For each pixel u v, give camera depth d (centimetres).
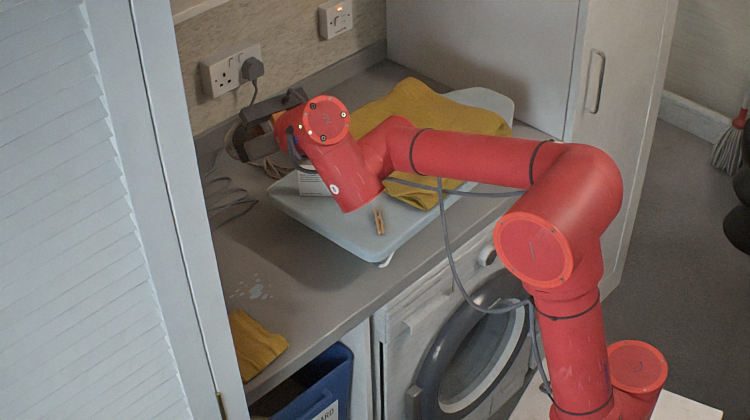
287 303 158.7
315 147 132.1
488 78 205.8
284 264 167.1
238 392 125.8
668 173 330.9
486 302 189.4
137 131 90.1
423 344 185.2
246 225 176.7
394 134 137.9
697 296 276.6
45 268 89.9
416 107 182.8
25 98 78.3
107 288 98.5
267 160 192.4
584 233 103.2
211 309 112.5
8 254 84.7
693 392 244.6
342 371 172.9
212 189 186.6
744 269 285.6
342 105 132.3
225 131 197.5
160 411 114.7
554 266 103.9
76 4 77.3
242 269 166.3
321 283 162.7
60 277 92.3
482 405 231.0
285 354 148.8
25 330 90.7
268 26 194.2
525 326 214.2
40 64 77.9
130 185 92.8
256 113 144.0
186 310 109.2
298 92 148.0
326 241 172.1
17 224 84.1
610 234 248.6
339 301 158.8
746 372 248.9
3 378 91.4
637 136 229.6
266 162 193.8
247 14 187.7
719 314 269.4
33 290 88.8
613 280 270.4
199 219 103.2
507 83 201.9
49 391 97.3
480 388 215.0
